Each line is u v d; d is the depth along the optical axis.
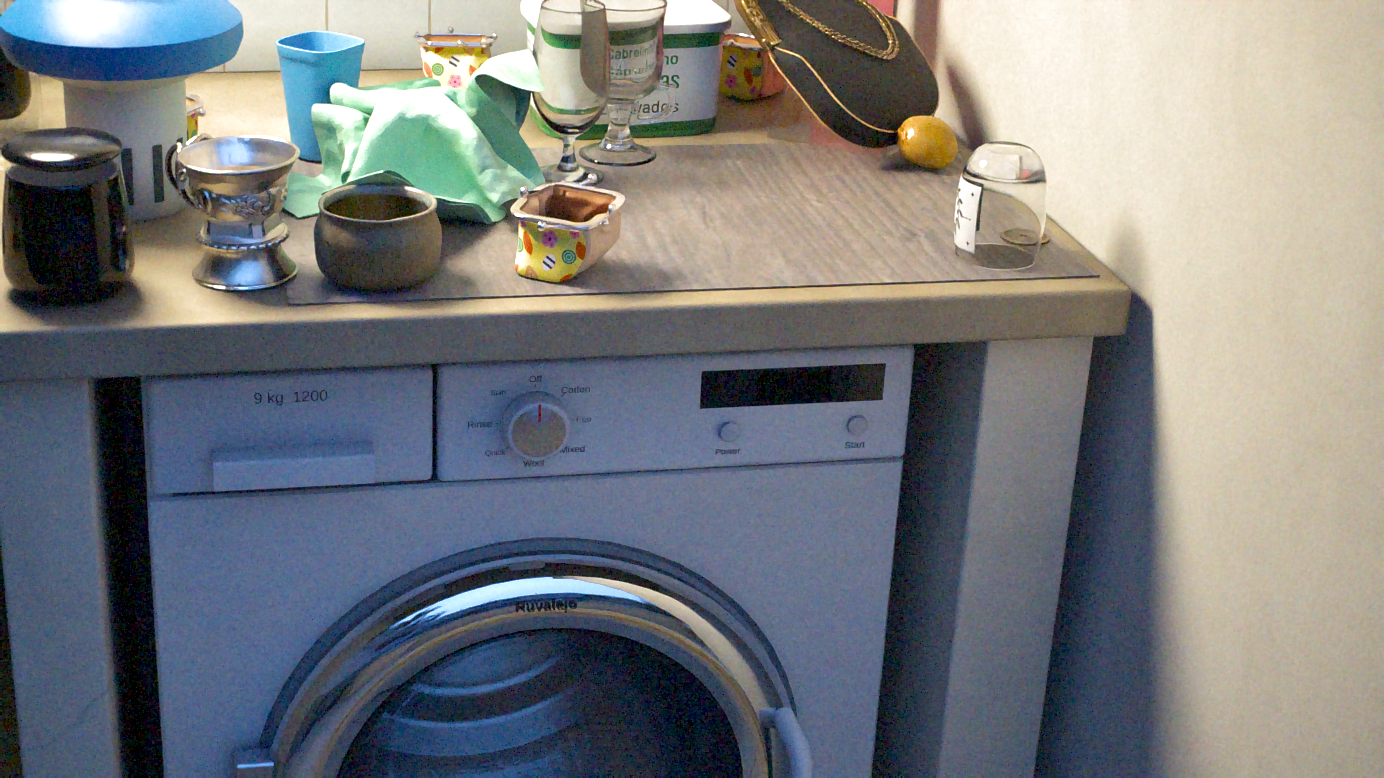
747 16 1.841
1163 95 1.595
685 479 1.701
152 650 2.303
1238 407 1.501
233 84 2.028
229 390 1.582
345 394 1.604
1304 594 1.421
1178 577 1.606
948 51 2.038
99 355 1.464
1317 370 1.392
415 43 2.095
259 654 1.679
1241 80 1.475
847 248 1.672
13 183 1.457
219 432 1.593
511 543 1.698
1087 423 1.759
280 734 1.682
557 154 1.863
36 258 1.463
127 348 1.466
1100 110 1.706
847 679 1.812
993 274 1.634
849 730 1.834
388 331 1.504
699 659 1.715
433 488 1.655
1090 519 1.762
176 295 1.517
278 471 1.588
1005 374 1.658
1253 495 1.485
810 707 1.815
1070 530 1.803
